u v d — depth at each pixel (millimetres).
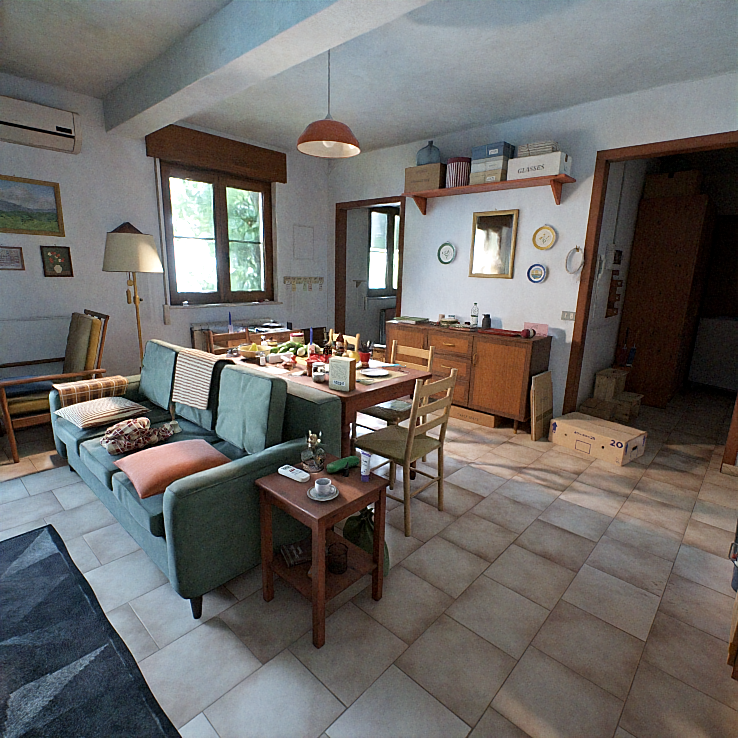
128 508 1856
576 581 2006
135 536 2006
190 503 1572
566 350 3800
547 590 1943
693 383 5403
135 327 4102
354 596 1876
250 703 1403
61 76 3210
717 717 1402
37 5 2322
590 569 2090
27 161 3324
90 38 2650
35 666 1504
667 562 2159
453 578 2003
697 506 2698
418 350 3103
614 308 4534
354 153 2832
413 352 3137
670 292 4474
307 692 1446
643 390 4772
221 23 2327
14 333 3444
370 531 1977
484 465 3185
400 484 2868
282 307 5308
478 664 1567
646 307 4638
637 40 2496
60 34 2614
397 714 1382
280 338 4625
